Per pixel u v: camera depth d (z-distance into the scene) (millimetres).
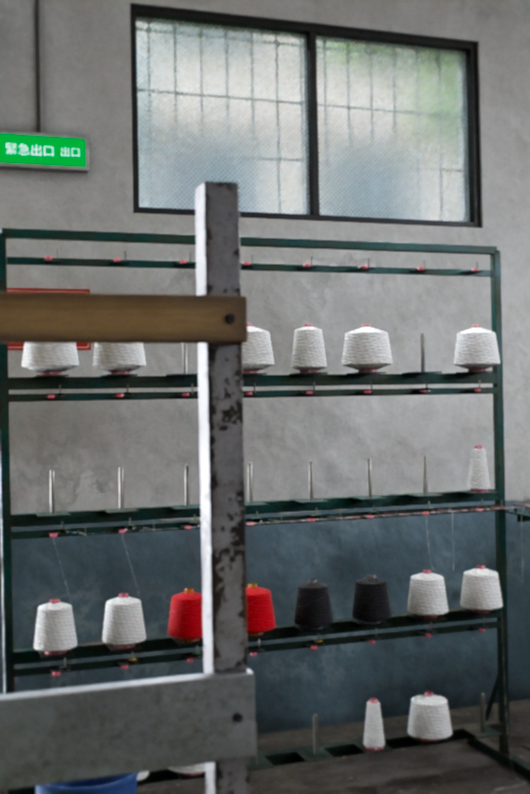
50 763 1005
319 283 4323
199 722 1055
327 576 4320
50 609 3167
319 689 4303
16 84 3924
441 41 4547
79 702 1015
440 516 4497
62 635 3163
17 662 3244
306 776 3730
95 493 4006
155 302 1044
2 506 3235
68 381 3306
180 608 3302
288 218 4302
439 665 4488
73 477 3979
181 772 3275
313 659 4296
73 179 3991
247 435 4212
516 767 3720
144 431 4072
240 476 1093
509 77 4636
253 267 3509
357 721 4358
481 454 3689
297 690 4271
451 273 3758
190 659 3351
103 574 4013
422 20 4495
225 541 1087
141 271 4075
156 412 4089
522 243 4648
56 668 3272
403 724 4308
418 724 3584
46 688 3936
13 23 3922
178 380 3425
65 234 3309
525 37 4666
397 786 3615
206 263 1084
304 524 4289
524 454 4640
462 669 4525
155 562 4081
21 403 3918
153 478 4082
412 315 4463
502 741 3818
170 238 3422
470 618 3775
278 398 4257
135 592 4053
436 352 4499
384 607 3518
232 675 1067
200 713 1055
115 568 4028
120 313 1033
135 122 4094
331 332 4338
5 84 3910
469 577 3675
